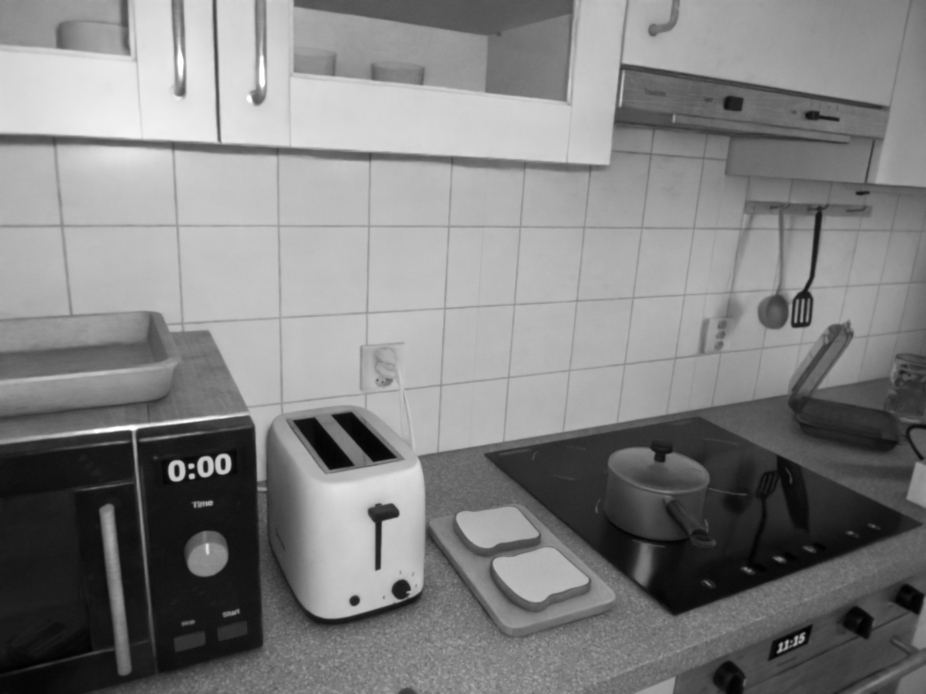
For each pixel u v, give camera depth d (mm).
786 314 1563
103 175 918
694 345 1551
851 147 1193
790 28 973
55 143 883
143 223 958
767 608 883
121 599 611
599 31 828
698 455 1342
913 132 1174
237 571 704
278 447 869
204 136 657
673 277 1463
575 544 1011
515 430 1374
